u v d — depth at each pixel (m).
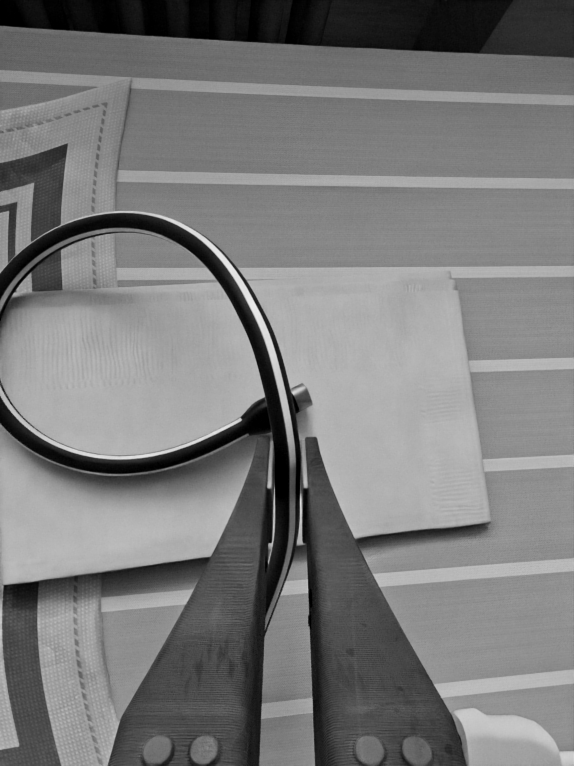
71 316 0.218
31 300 0.217
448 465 0.233
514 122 0.268
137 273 0.232
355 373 0.232
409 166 0.257
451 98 0.265
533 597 0.233
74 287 0.226
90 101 0.239
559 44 0.597
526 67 0.274
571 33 0.583
